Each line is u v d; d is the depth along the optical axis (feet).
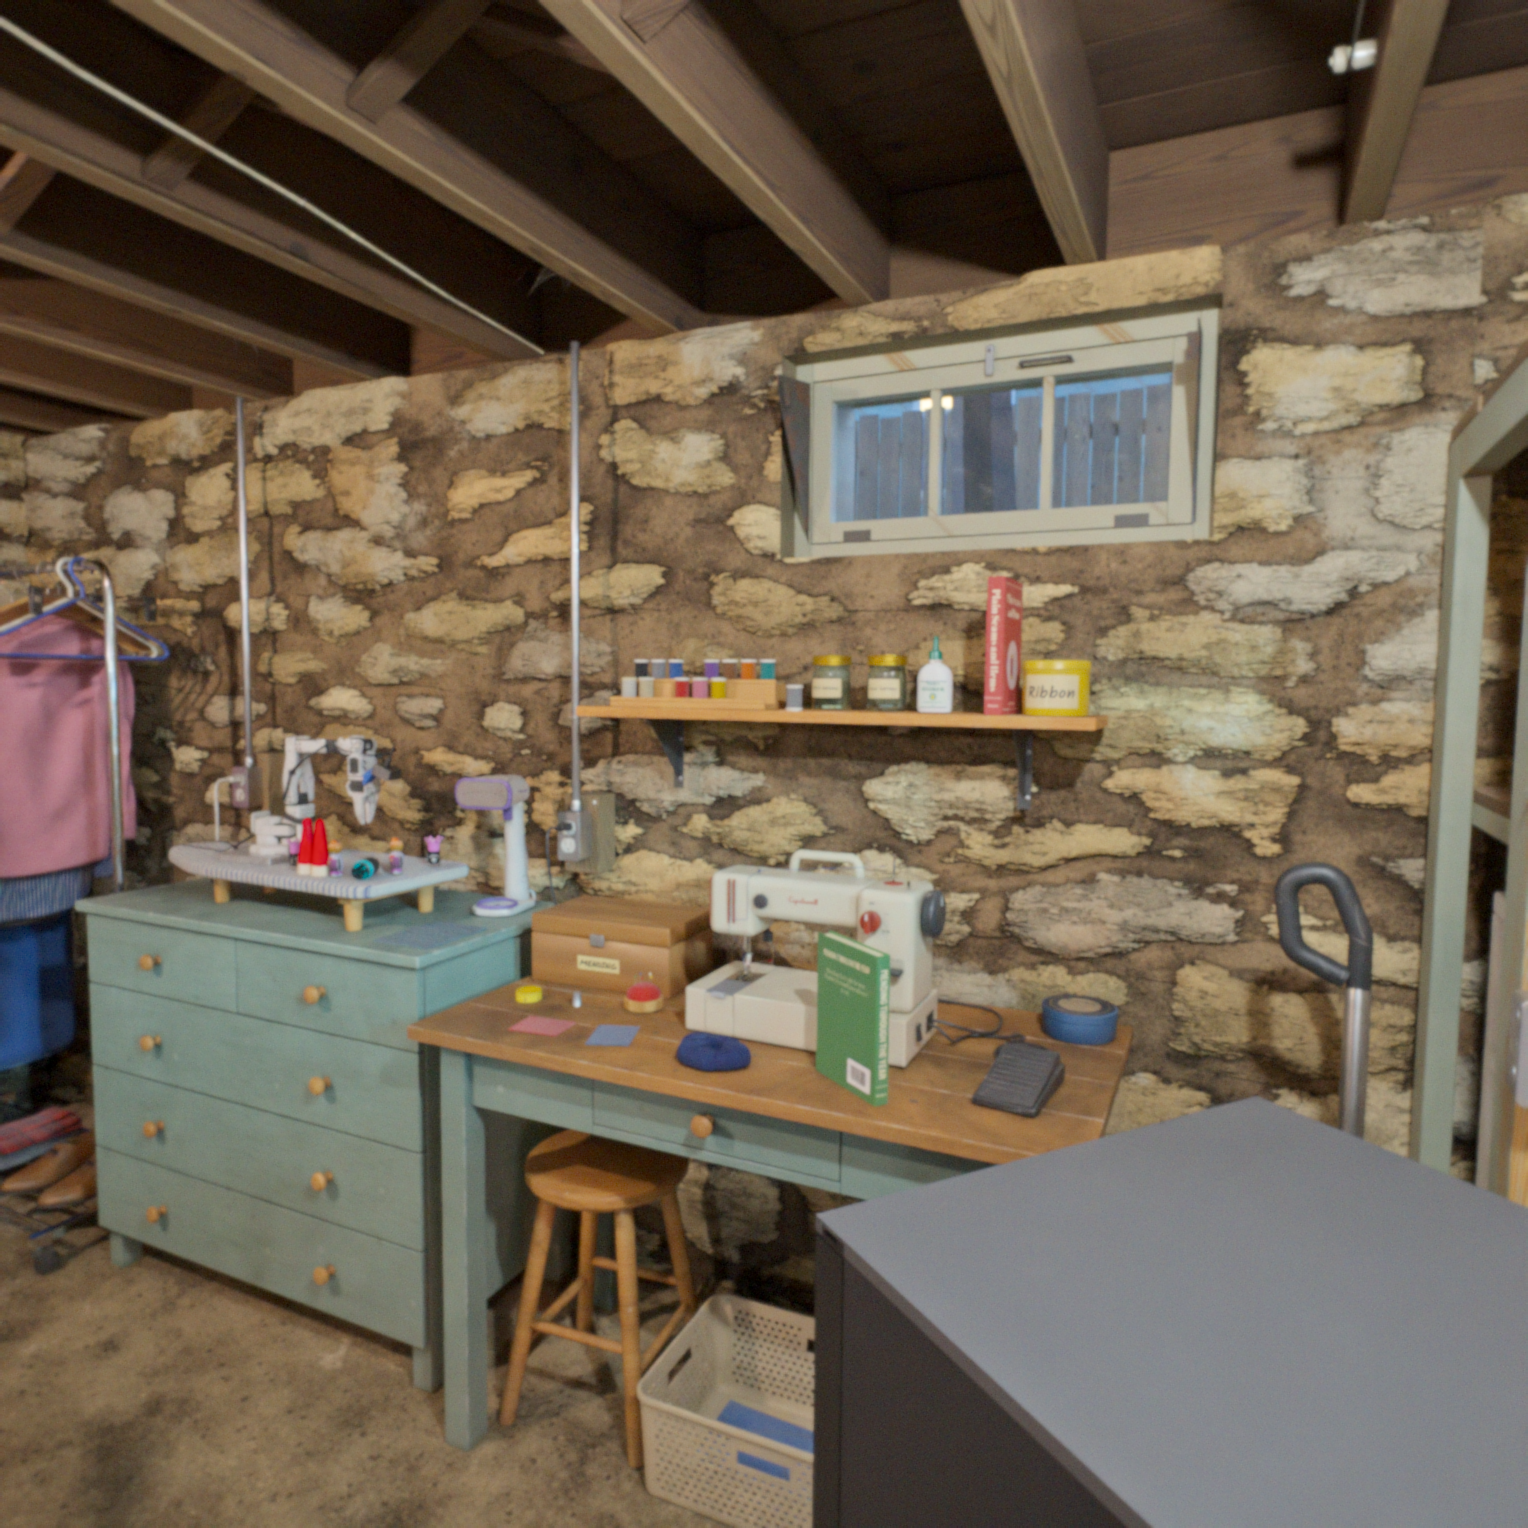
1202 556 5.583
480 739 7.816
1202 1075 5.725
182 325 7.978
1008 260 6.241
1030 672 5.398
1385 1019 5.277
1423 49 3.748
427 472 7.878
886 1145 4.555
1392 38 3.686
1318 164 5.508
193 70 4.975
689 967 6.303
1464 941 5.147
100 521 9.676
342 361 7.727
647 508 7.062
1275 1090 5.570
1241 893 5.595
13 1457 5.641
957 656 6.140
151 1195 7.132
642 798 7.168
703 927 6.472
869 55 5.075
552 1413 6.021
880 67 5.173
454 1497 5.395
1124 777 5.791
